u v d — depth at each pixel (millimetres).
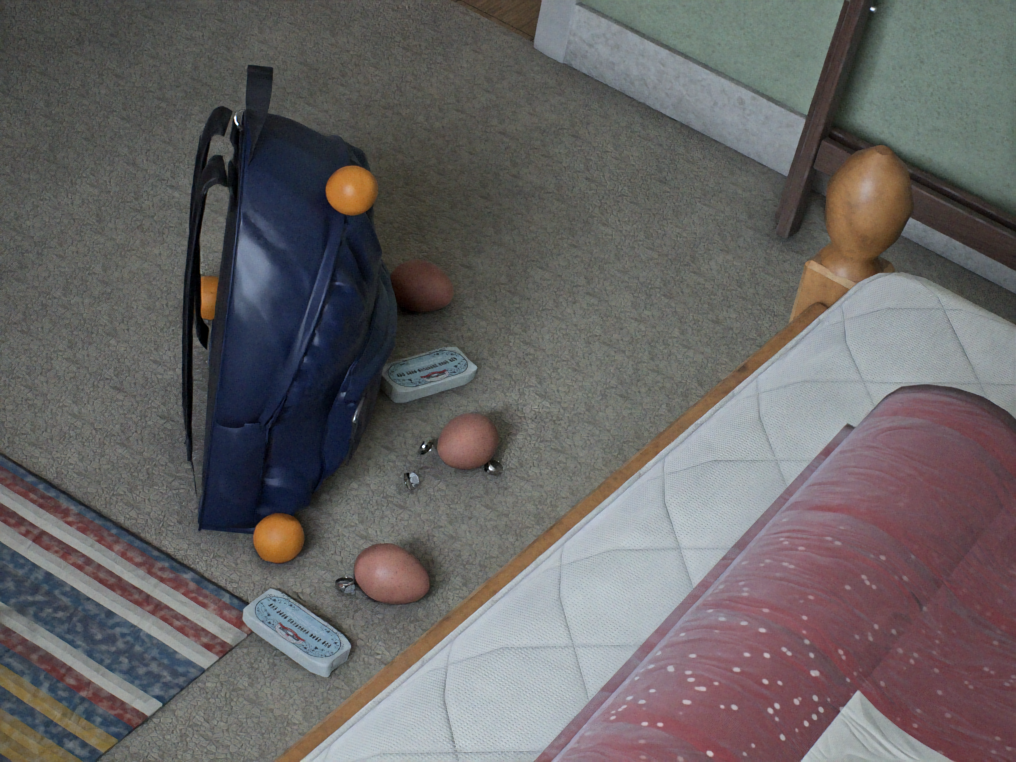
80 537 2937
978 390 2356
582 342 3349
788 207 3552
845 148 3501
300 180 2852
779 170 3702
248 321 2826
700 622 1904
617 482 2346
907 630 1940
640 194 3612
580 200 3579
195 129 3560
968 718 1903
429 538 3035
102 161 3473
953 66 3501
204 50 3704
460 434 3094
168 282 3306
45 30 3679
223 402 2873
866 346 2381
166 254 3348
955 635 1959
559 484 3140
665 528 2152
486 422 3116
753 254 3550
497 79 3767
